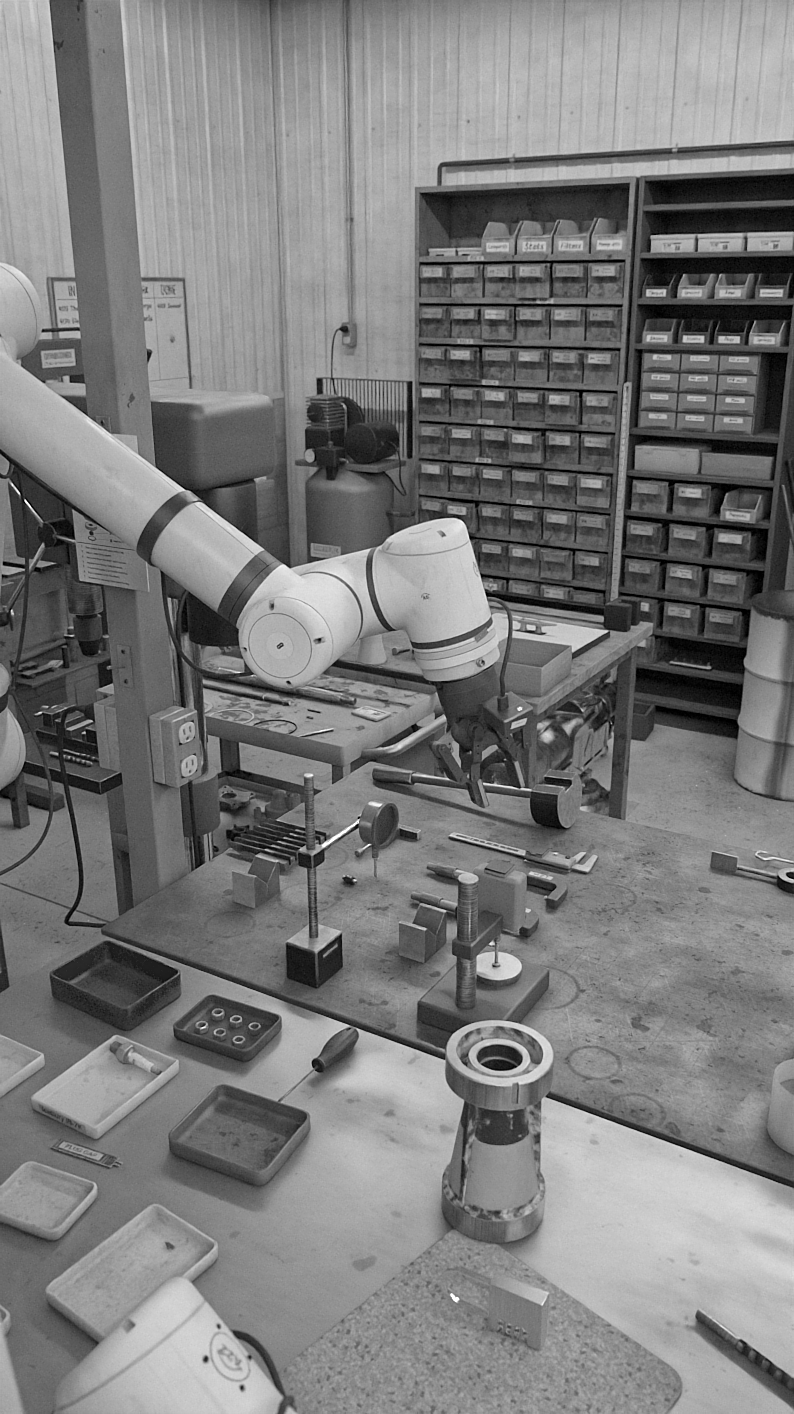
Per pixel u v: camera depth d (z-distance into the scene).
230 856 1.820
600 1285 1.040
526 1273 1.050
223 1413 0.664
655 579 4.643
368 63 4.921
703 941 1.581
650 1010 1.432
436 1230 1.101
